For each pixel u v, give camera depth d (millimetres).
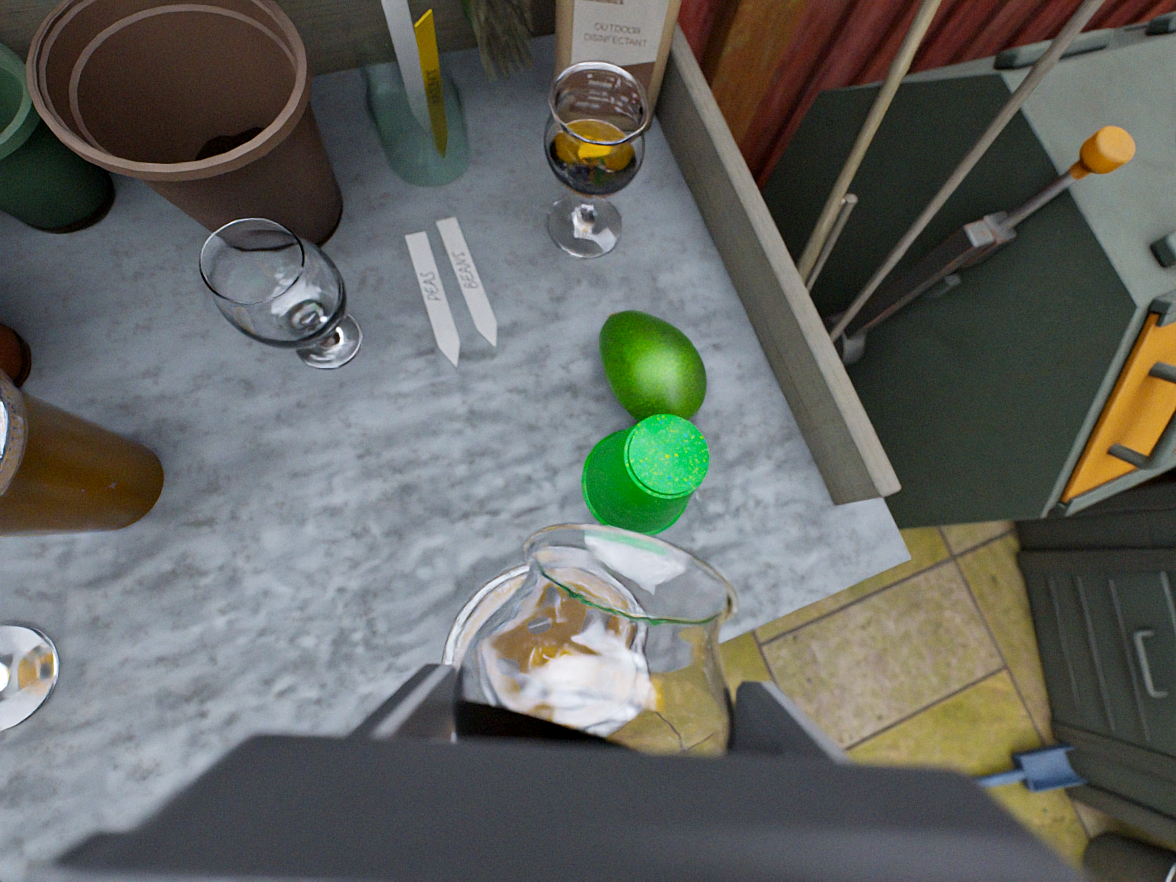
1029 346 492
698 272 433
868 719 1239
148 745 314
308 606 341
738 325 427
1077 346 454
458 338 392
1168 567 1039
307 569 346
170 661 325
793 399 406
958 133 488
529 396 391
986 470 583
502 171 430
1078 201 419
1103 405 471
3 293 359
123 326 365
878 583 1314
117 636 324
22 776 303
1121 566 1124
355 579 349
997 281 500
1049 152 426
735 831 50
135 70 316
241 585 339
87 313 363
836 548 396
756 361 422
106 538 335
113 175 387
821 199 680
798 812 54
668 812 53
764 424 411
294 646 335
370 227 404
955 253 477
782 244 378
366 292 392
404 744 61
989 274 505
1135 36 547
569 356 402
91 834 60
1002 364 523
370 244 401
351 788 53
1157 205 434
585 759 61
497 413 385
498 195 424
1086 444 498
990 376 540
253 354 372
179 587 334
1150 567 1070
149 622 328
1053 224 439
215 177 285
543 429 387
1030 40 883
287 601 340
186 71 334
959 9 743
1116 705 1144
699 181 429
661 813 52
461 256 407
